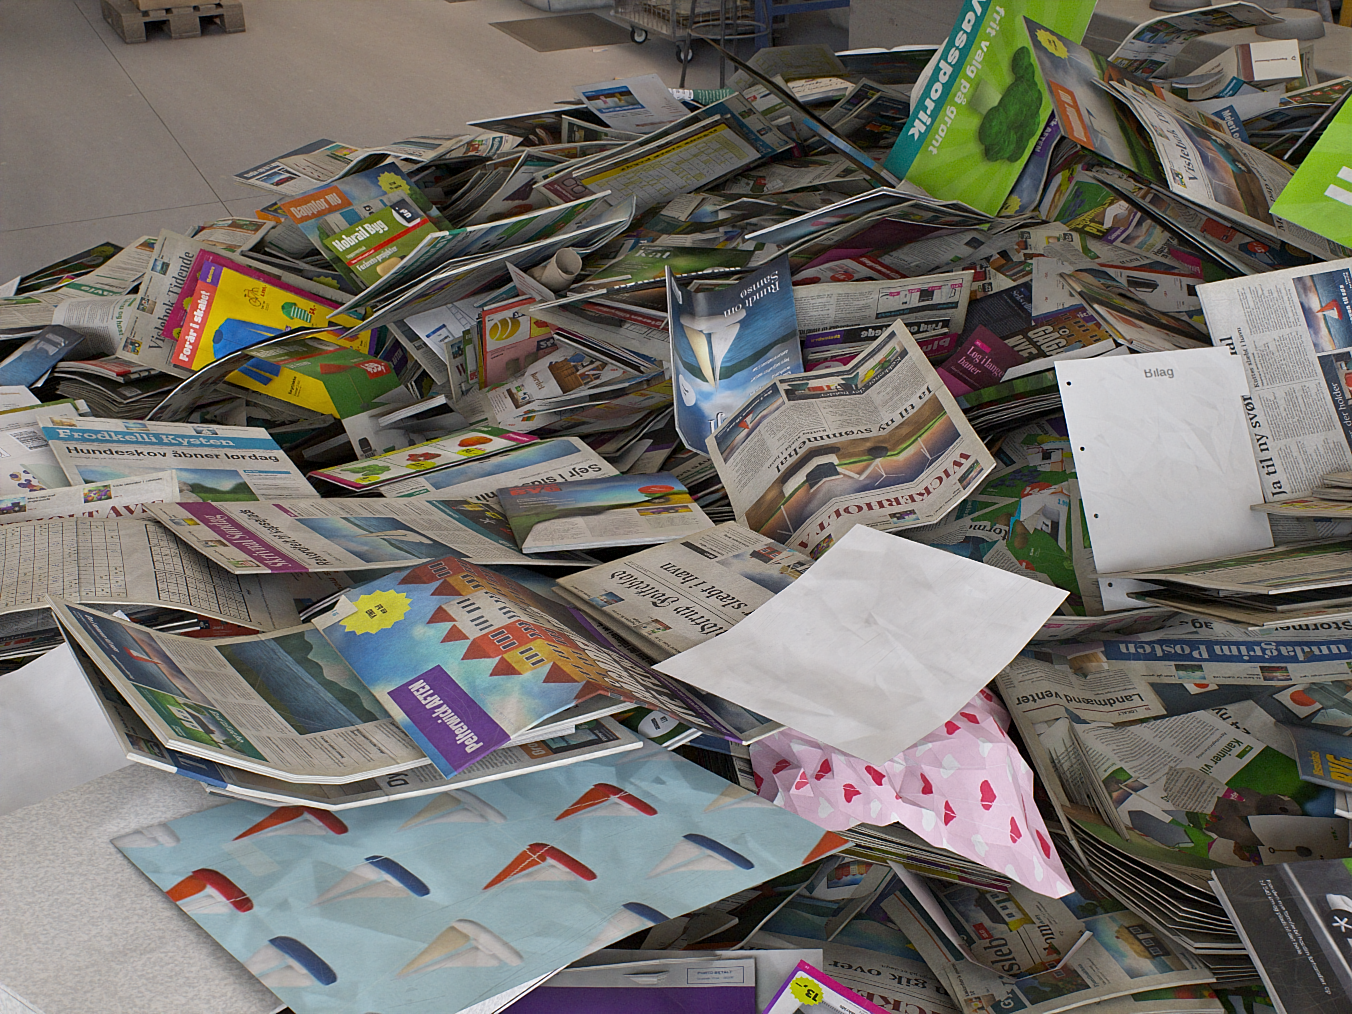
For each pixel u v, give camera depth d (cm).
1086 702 164.5
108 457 189.9
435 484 197.4
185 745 104.7
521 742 121.9
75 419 196.6
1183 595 166.5
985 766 139.0
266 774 108.7
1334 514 162.0
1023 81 267.1
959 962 133.7
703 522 175.8
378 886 107.5
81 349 277.9
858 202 223.5
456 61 771.6
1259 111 283.2
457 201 307.6
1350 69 365.2
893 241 241.8
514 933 103.1
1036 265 238.9
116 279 294.1
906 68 315.1
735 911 141.9
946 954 135.0
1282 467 188.1
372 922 103.3
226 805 116.3
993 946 134.8
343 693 126.6
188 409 248.4
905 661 130.8
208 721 113.0
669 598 145.5
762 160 310.7
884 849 139.5
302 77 748.1
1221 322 192.8
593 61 765.1
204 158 625.7
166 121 679.3
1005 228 256.5
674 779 126.4
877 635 134.2
